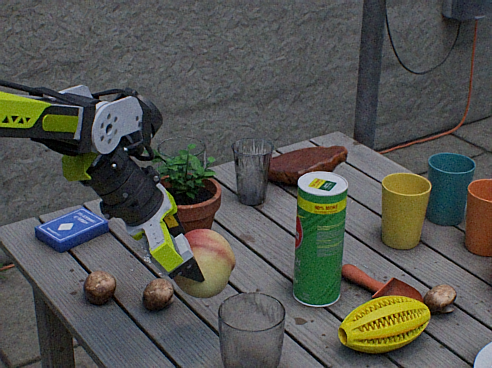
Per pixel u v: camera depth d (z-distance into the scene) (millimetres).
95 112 947
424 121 3471
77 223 1425
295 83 3028
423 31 3268
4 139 2511
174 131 2827
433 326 1236
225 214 1495
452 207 1453
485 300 1291
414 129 3456
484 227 1366
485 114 3662
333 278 1255
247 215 1493
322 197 1188
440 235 1447
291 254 1391
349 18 3043
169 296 1243
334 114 3184
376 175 1627
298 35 2949
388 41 3189
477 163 3305
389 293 1289
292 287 1312
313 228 1212
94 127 947
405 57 3272
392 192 1360
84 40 2524
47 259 1367
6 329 2395
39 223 1460
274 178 1575
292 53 2964
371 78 1710
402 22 3189
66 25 2476
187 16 2682
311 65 3032
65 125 902
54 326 1476
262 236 1436
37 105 855
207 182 1393
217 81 2842
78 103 935
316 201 1192
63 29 2475
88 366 2270
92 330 1216
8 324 2414
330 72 3093
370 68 1700
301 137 3140
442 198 1447
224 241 1124
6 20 2374
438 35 3320
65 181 2677
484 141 3472
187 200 1369
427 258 1387
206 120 2878
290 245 1413
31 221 1465
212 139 2921
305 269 1248
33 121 856
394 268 1361
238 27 2801
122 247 1401
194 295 1119
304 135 3146
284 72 2979
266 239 1428
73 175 1011
